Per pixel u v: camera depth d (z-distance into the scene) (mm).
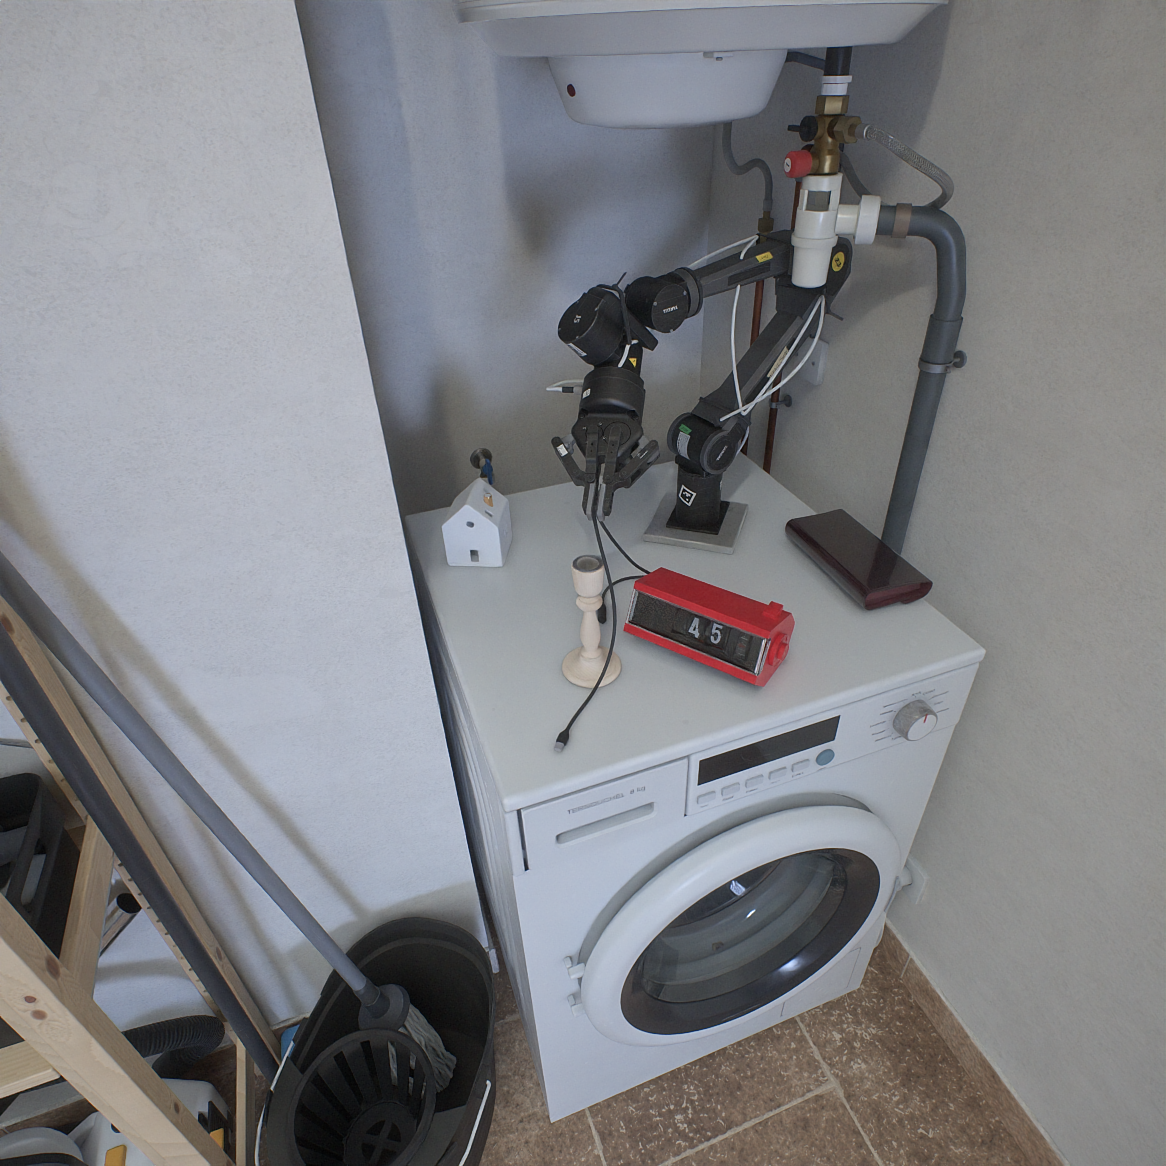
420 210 1274
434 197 1271
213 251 660
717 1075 1295
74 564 764
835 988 1343
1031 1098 1160
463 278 1358
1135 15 684
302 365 737
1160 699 814
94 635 812
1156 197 703
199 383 713
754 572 1035
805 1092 1270
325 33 1103
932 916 1295
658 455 863
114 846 763
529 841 786
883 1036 1336
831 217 876
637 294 882
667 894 867
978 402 952
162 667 861
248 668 902
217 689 903
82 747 830
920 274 993
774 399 1326
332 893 1175
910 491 1043
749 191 1311
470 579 1043
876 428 1144
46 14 544
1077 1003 1027
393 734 1040
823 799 982
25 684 638
